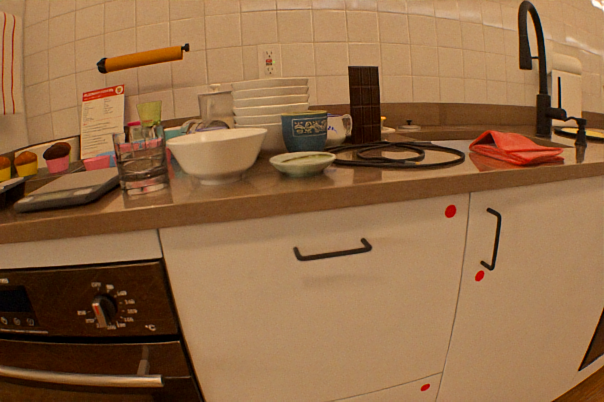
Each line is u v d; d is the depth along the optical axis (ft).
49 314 1.453
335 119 2.365
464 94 3.833
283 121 1.900
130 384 1.443
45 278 1.403
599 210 2.026
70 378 1.387
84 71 3.003
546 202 1.864
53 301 1.440
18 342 1.448
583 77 4.125
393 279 1.772
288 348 1.775
